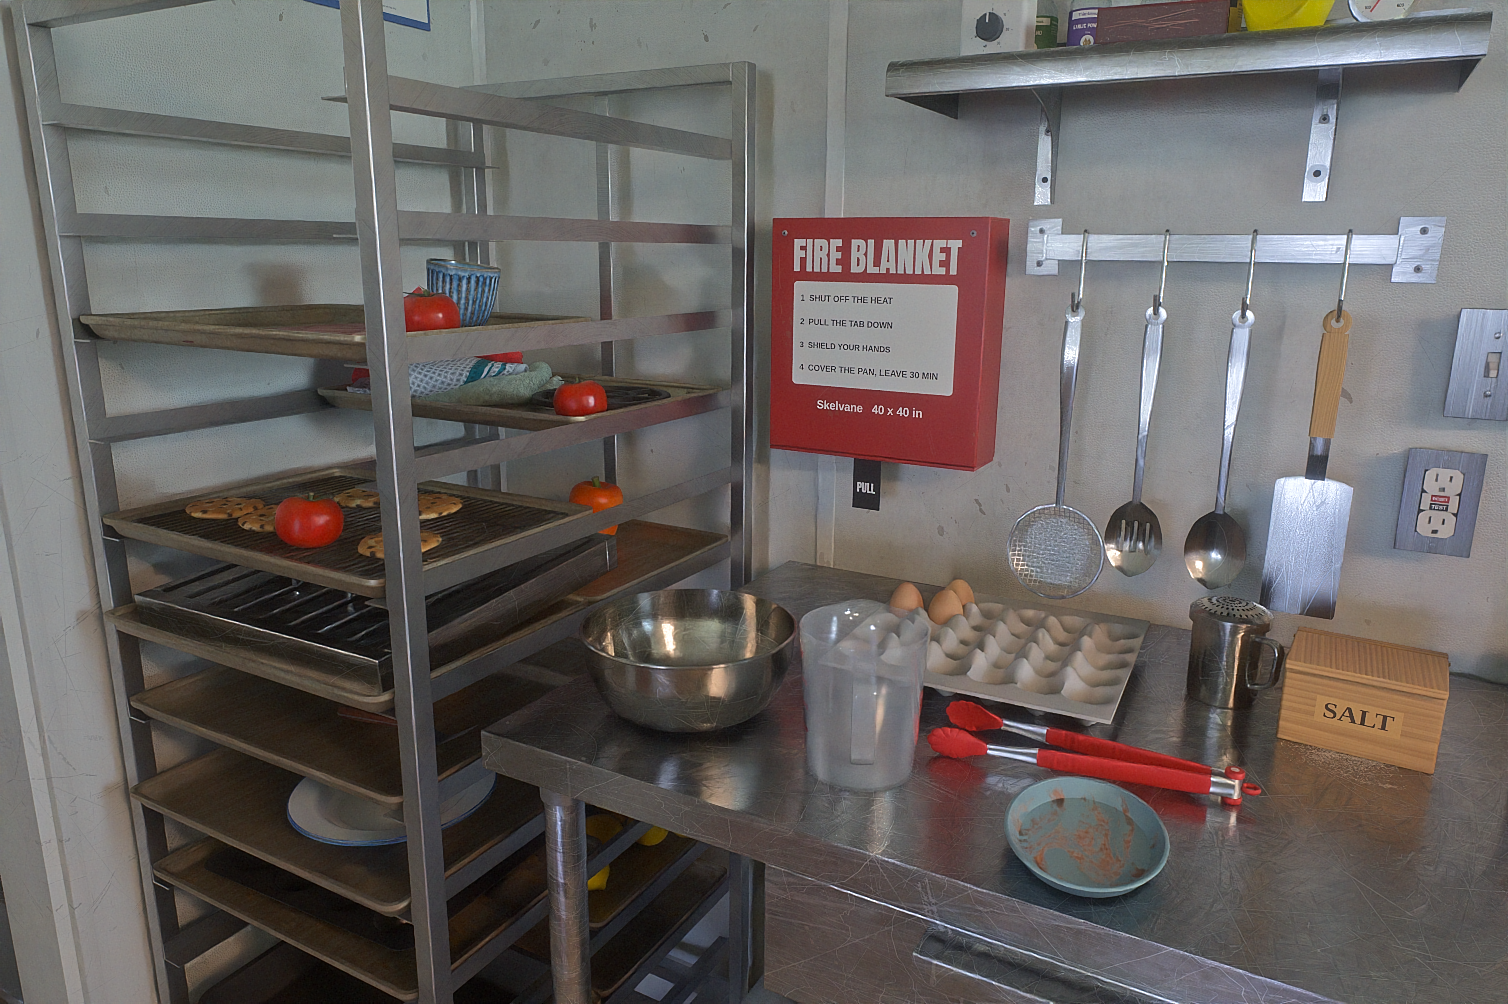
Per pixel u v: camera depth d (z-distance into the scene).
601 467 1.709
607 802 0.923
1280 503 1.147
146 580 1.289
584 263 1.641
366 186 0.853
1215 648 1.046
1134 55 0.977
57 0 1.009
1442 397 1.112
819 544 1.527
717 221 1.507
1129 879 0.753
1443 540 1.100
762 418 1.537
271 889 1.211
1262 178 1.154
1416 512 1.107
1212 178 1.178
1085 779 0.871
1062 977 0.732
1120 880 0.753
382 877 1.101
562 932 1.042
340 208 1.469
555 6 1.570
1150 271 1.231
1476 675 1.149
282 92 1.369
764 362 1.516
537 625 1.151
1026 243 1.295
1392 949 0.691
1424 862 0.790
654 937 1.522
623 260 1.603
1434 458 1.089
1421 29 0.867
